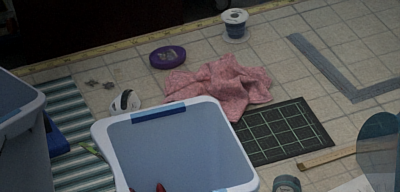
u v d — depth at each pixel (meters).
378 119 2.289
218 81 2.648
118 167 2.001
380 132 2.296
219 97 2.679
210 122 2.191
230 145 2.116
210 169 2.273
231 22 2.865
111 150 2.040
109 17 3.051
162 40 2.928
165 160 2.213
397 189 2.297
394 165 2.256
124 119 2.113
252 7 3.053
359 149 2.476
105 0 3.010
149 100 2.718
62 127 2.636
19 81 2.223
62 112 2.683
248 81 2.680
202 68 2.688
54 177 2.491
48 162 2.300
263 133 2.603
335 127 2.623
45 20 3.005
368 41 2.911
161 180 2.242
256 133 2.604
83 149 2.569
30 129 2.178
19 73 2.817
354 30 2.954
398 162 2.241
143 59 2.859
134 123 2.124
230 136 2.098
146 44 2.914
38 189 2.314
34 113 2.151
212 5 4.638
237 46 2.901
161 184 2.235
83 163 2.529
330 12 3.026
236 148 2.071
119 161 2.164
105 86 2.761
